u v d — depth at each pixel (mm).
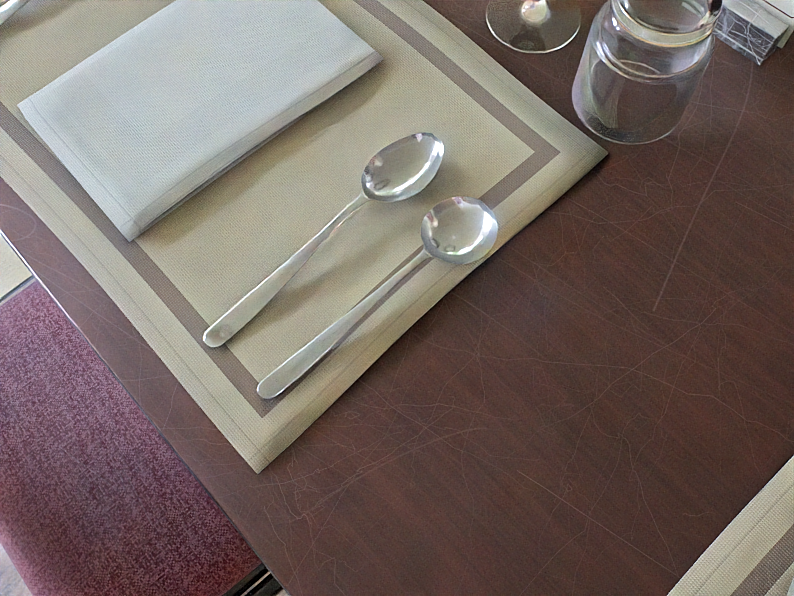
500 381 441
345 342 448
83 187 488
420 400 438
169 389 444
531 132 504
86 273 475
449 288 459
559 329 452
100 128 504
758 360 442
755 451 421
